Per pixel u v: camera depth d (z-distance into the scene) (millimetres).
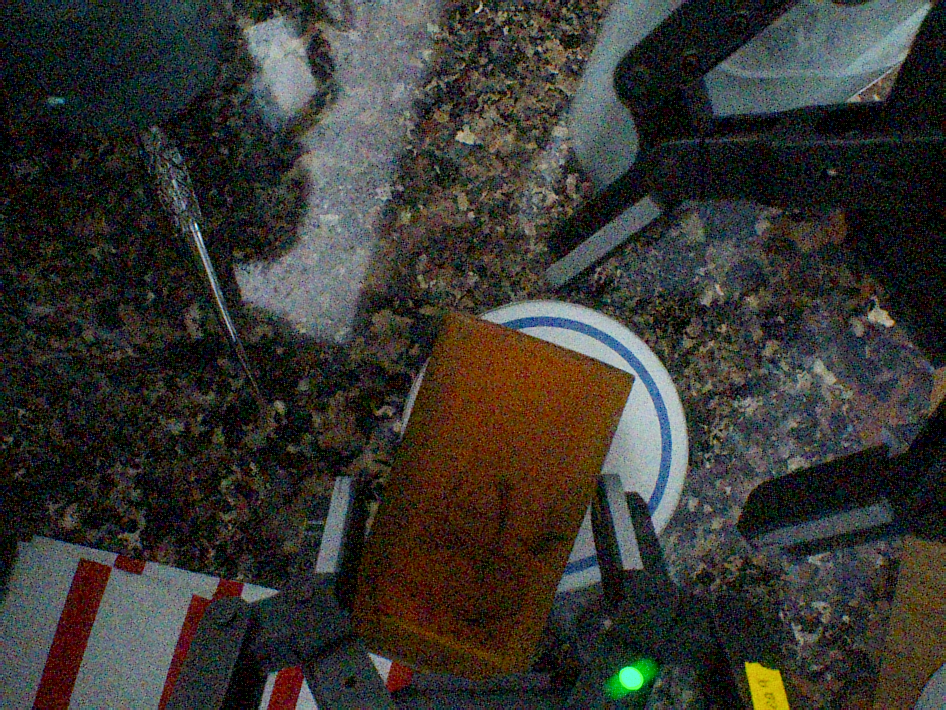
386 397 340
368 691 142
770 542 170
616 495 194
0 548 321
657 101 134
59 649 311
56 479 325
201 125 348
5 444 326
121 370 333
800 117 137
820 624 342
